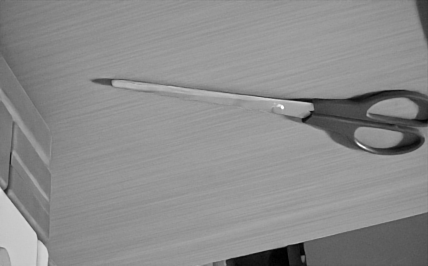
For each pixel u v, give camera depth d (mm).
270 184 563
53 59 474
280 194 571
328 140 536
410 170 563
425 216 1817
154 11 455
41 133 483
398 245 1804
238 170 551
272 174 556
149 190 559
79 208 567
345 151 545
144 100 501
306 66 491
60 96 494
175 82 493
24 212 439
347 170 558
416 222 1817
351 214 592
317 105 507
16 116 457
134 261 613
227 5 456
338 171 558
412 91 509
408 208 592
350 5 461
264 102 504
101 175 545
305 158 547
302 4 459
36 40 463
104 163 537
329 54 486
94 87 491
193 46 475
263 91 503
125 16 456
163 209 573
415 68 498
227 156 540
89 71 482
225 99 500
